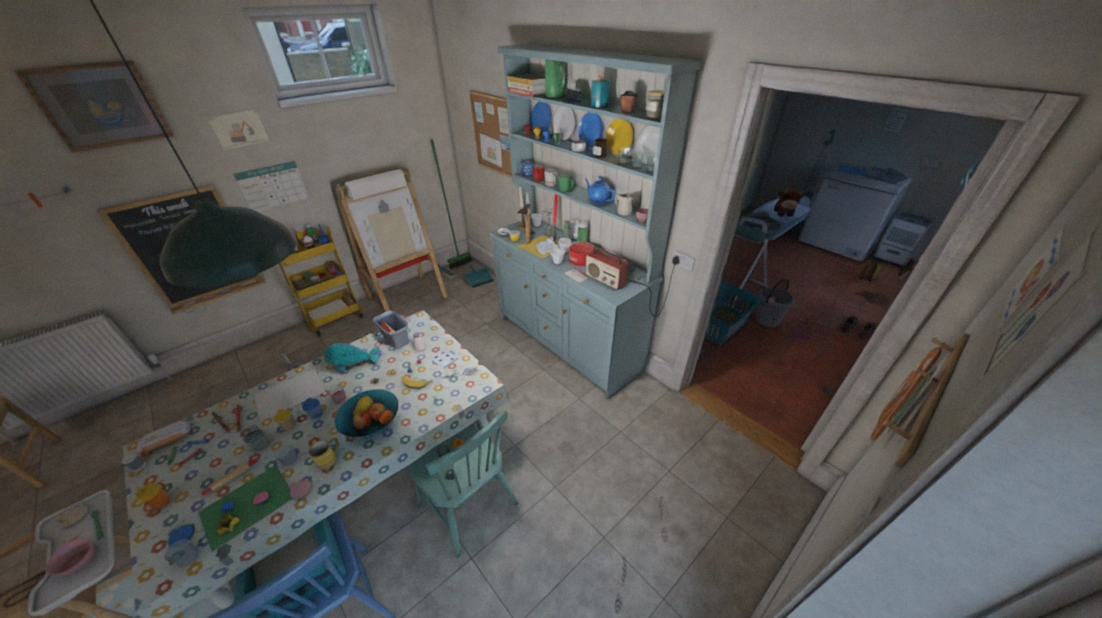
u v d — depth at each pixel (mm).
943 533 778
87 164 2421
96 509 1596
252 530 1526
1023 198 1340
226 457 1773
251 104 2805
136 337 2971
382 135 3471
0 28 2007
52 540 1502
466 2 2943
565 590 2023
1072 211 1117
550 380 3139
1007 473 658
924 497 776
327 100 3082
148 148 2566
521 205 3129
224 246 1260
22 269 2436
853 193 4198
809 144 4797
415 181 3856
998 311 1218
